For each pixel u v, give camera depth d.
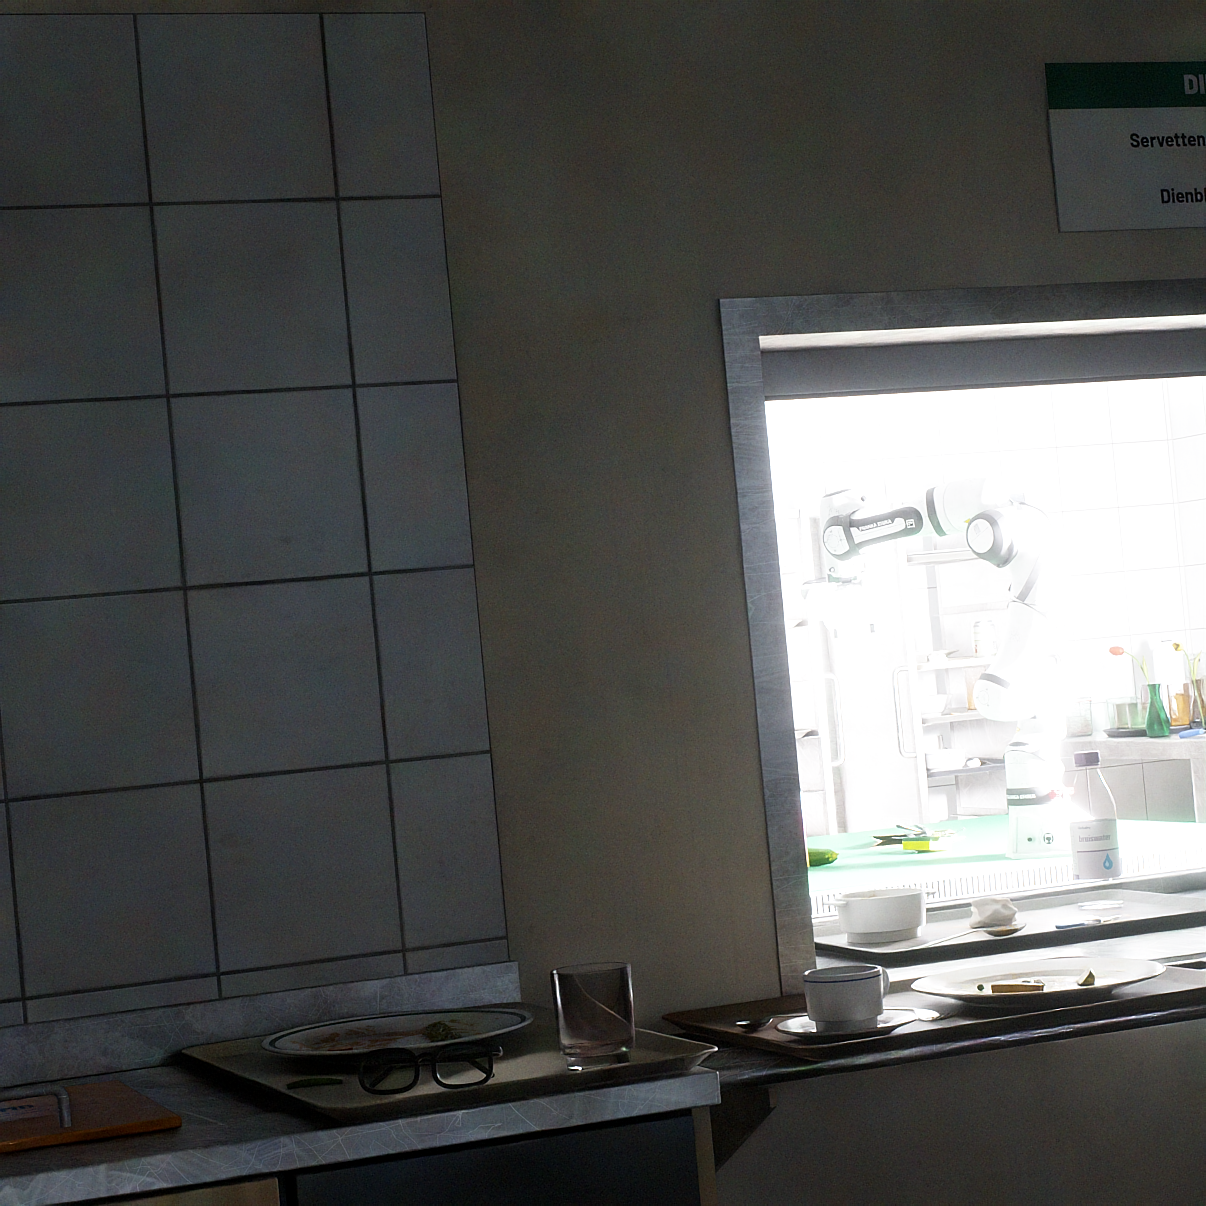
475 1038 2.664
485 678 3.017
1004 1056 3.214
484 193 3.043
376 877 2.962
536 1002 3.019
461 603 3.010
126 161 2.906
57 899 2.844
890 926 3.655
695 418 3.117
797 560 7.663
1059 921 3.721
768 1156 3.106
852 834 6.809
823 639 8.273
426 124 3.022
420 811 2.983
